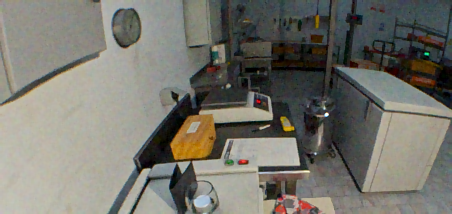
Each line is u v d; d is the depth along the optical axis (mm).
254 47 4142
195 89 1391
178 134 771
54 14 163
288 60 6210
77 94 377
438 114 1484
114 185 575
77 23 235
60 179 353
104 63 459
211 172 617
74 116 381
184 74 1164
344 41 6030
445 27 5495
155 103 835
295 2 5117
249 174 628
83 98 403
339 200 1963
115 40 476
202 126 817
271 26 5574
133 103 660
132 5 505
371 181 1894
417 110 1458
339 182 2150
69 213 382
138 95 688
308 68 6428
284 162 830
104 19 392
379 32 5818
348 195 2015
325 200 841
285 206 796
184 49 1114
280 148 905
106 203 533
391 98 1487
